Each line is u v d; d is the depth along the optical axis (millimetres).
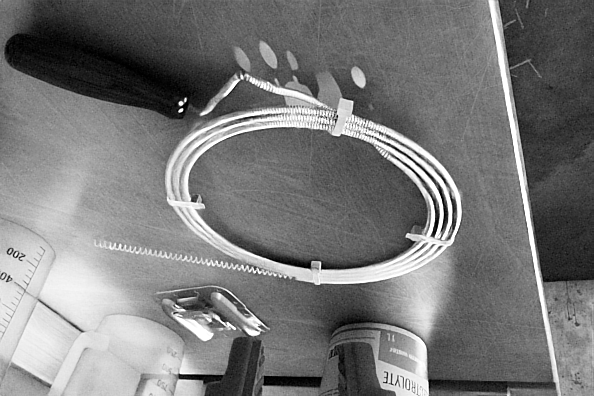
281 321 614
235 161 415
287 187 427
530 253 433
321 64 330
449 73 318
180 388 871
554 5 1196
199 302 594
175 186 421
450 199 387
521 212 398
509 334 539
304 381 752
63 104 402
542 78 1343
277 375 746
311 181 416
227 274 553
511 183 377
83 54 343
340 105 326
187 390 872
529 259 440
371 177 400
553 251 1854
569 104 1386
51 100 401
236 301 593
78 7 331
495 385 647
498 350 569
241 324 610
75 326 747
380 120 356
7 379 667
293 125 346
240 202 454
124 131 412
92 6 329
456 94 328
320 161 397
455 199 382
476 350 579
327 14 303
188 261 525
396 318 558
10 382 670
